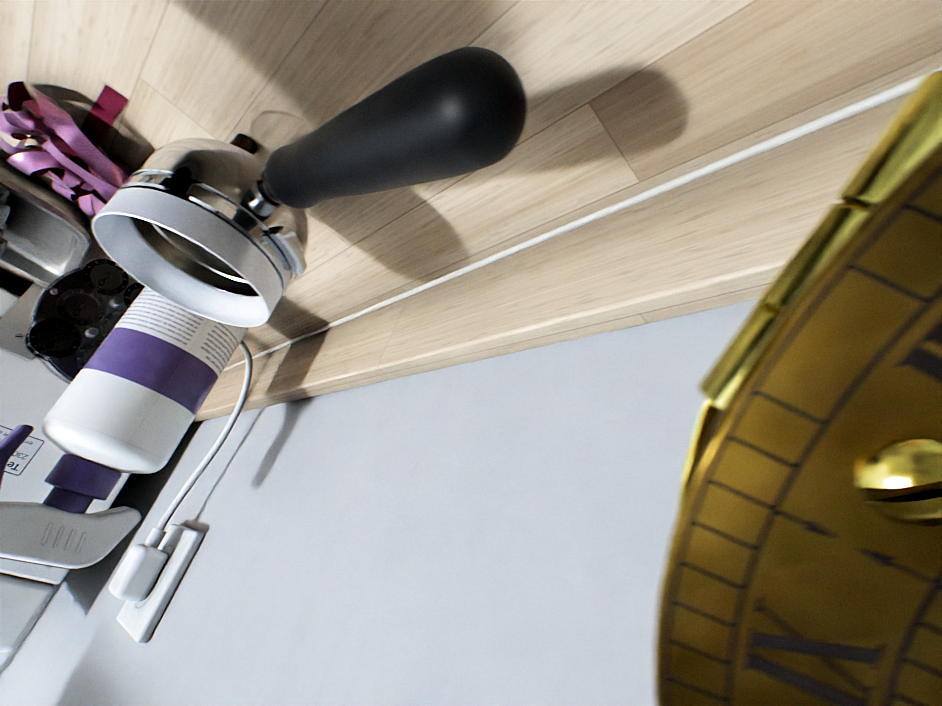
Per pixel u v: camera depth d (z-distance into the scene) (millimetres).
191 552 392
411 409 289
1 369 479
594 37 165
